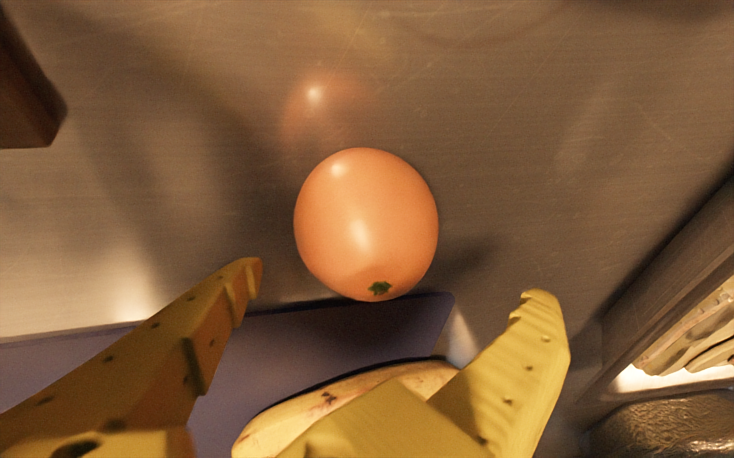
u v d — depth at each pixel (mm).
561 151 169
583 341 311
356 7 113
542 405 71
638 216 213
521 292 242
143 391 71
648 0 133
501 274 224
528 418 68
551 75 142
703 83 161
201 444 280
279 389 253
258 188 147
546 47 135
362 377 245
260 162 140
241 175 142
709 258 202
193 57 113
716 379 298
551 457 551
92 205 138
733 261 178
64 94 113
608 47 140
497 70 136
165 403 77
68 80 111
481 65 134
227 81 119
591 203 197
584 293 259
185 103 121
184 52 112
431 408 55
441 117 144
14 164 124
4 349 173
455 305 236
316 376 253
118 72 112
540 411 70
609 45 140
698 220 216
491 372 75
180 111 122
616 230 217
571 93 150
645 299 242
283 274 183
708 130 179
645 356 257
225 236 160
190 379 87
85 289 163
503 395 71
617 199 199
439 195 170
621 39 140
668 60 150
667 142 179
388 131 143
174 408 81
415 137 147
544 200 188
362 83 128
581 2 128
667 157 186
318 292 198
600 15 132
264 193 149
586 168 179
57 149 123
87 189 134
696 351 244
